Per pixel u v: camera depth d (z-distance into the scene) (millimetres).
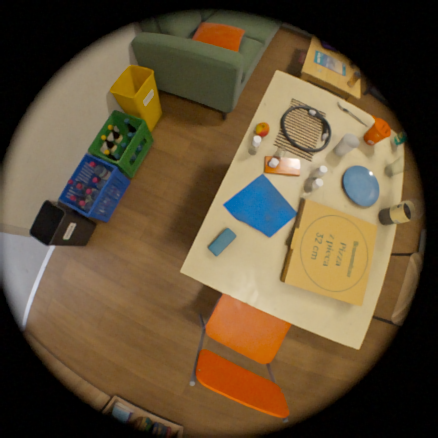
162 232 1480
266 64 1780
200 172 1566
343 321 674
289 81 864
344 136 731
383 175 779
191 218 1499
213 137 1622
